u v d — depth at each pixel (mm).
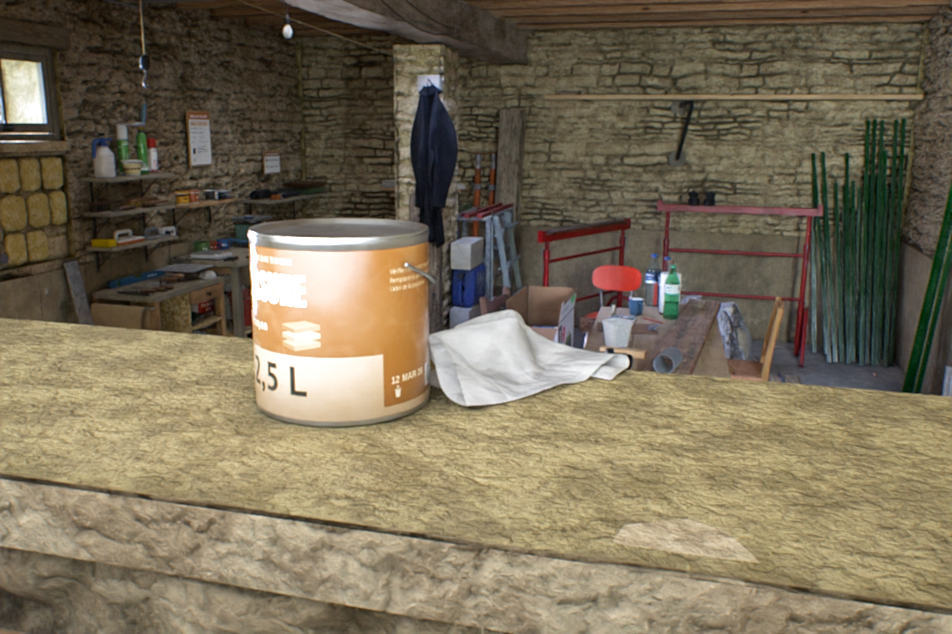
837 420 724
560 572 494
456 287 6104
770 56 6999
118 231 5556
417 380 730
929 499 570
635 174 7467
